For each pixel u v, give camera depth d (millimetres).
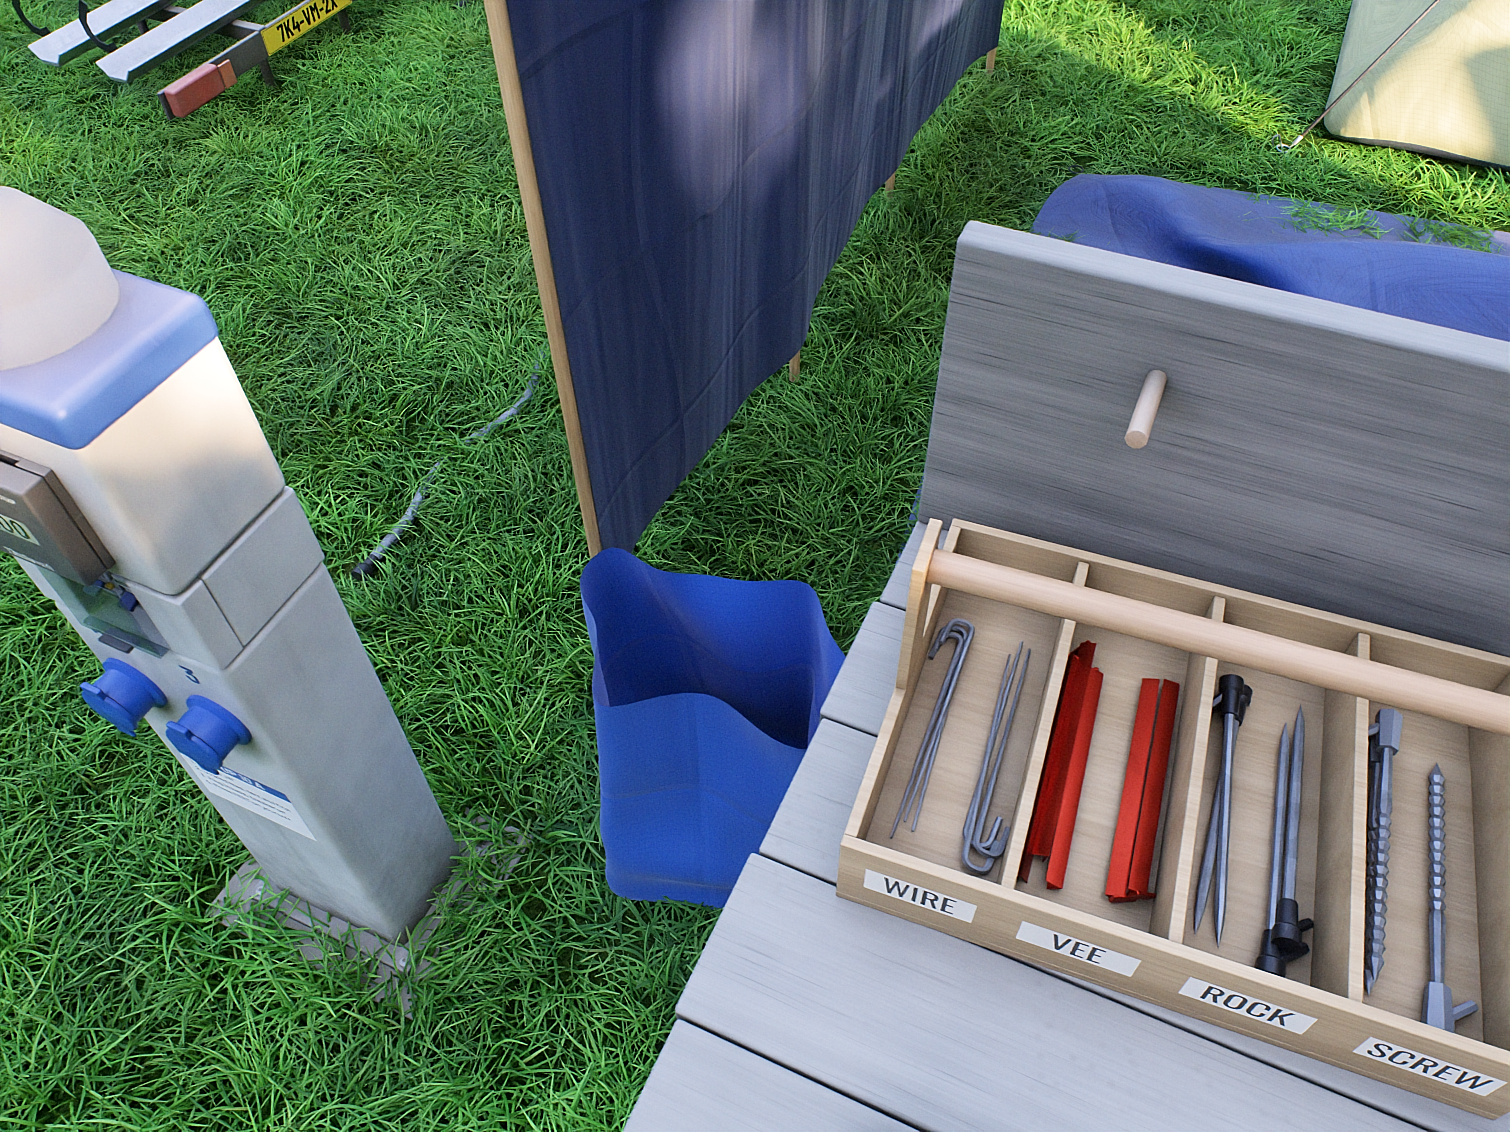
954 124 2909
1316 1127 648
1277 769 791
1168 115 2883
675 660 1585
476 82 3071
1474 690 613
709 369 1874
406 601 1872
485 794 1655
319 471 2043
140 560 905
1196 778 717
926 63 2626
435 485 2062
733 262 1815
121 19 2934
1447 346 667
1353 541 785
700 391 1878
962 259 757
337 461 2066
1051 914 657
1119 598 659
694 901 1539
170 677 1090
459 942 1505
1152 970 662
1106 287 726
